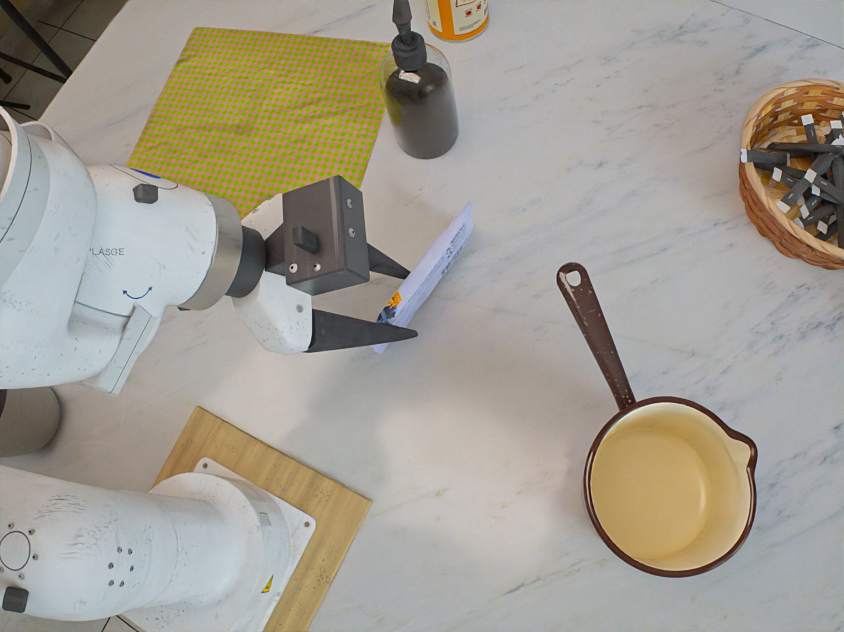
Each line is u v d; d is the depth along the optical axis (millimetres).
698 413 473
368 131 709
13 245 251
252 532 503
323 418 613
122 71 791
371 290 648
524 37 726
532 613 535
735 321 593
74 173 289
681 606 520
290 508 575
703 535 515
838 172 576
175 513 427
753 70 678
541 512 561
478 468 580
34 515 320
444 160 686
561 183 661
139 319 372
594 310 498
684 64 690
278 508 571
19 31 1966
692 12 712
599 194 651
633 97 684
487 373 607
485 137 689
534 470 574
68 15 1998
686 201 637
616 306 612
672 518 543
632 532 544
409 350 624
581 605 532
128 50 802
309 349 485
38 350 290
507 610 538
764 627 505
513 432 587
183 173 723
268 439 613
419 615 545
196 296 405
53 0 2028
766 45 686
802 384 566
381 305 642
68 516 325
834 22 649
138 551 358
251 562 495
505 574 548
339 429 607
